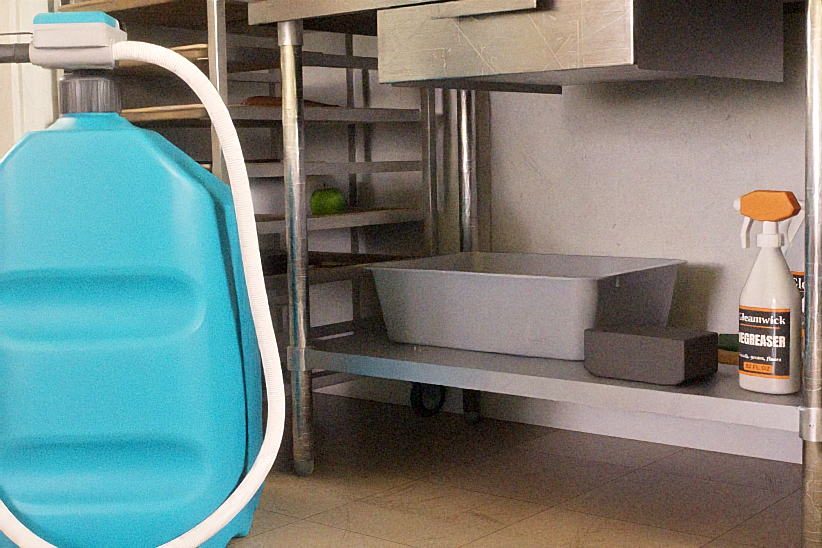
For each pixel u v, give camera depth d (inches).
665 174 96.14
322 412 113.18
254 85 119.93
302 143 88.23
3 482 71.55
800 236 79.88
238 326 74.12
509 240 106.51
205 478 71.96
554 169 102.84
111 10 94.58
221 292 72.11
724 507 79.94
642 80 90.75
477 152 107.92
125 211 69.32
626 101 97.81
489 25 74.03
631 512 79.42
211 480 72.12
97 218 69.31
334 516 80.14
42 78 100.46
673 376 71.22
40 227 69.26
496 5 71.94
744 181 91.87
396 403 116.17
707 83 93.11
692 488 84.68
